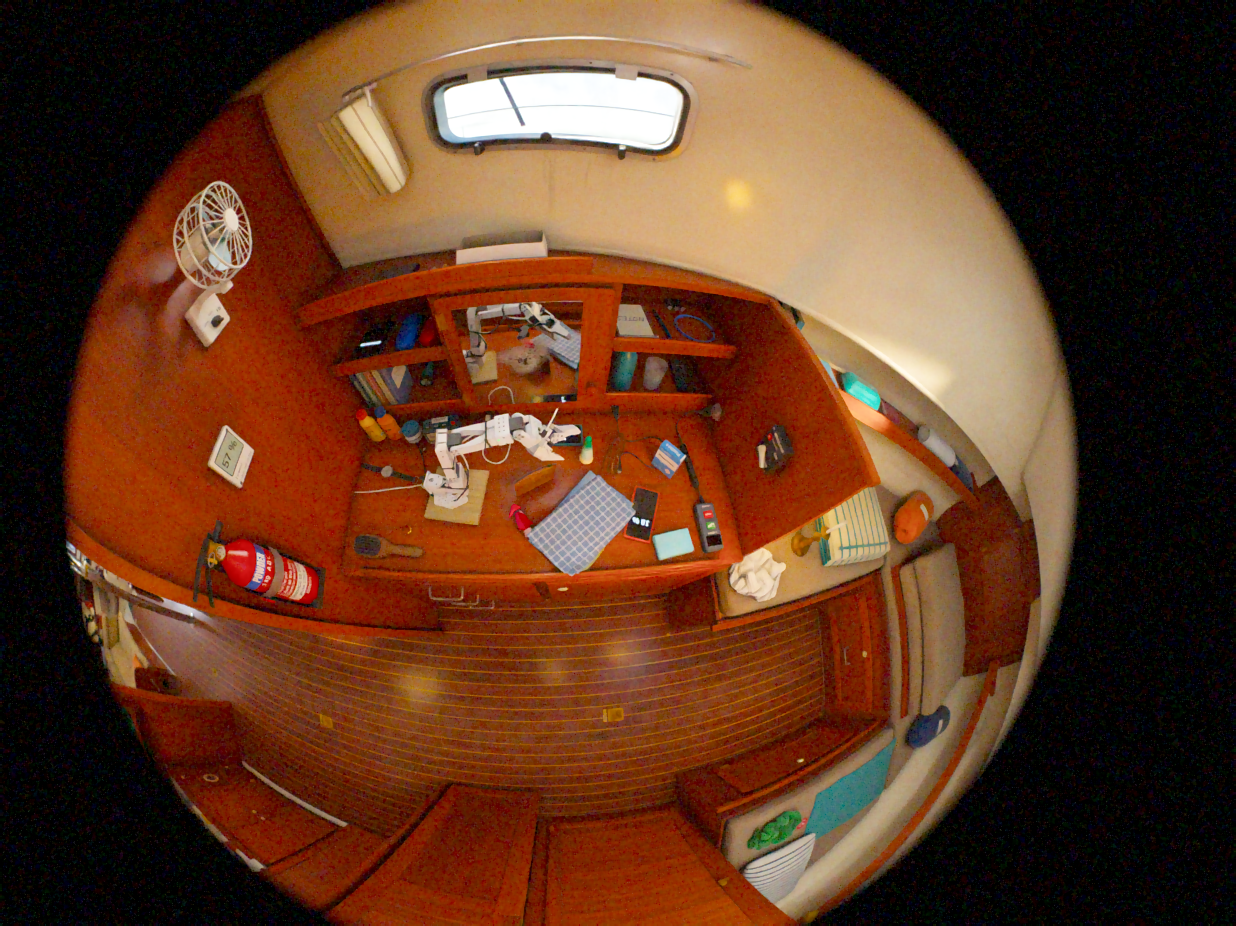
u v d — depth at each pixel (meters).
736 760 0.976
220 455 0.314
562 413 0.964
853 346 0.767
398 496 0.820
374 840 0.586
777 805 0.507
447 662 1.280
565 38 0.104
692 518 0.814
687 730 1.134
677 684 1.255
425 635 1.144
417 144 0.311
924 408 0.726
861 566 0.926
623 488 0.851
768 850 0.363
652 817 0.803
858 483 0.380
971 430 0.409
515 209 0.489
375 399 0.859
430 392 0.934
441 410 0.904
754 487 0.718
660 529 0.799
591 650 1.342
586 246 0.569
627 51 0.132
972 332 0.221
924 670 0.530
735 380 0.771
